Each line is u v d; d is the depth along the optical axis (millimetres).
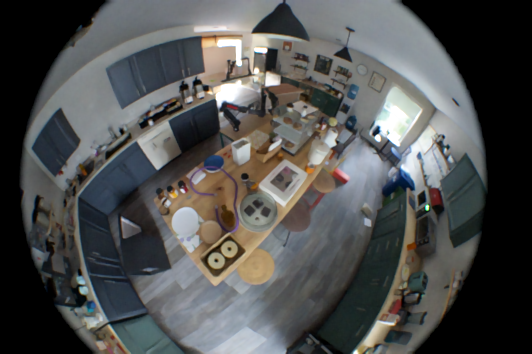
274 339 962
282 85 2941
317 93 3220
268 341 945
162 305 1096
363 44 974
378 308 558
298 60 3209
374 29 331
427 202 809
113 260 1086
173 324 957
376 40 535
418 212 924
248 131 1644
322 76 3120
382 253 1138
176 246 1618
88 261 601
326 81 3153
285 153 1380
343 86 2884
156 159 2046
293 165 1197
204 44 2615
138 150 1669
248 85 4987
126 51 774
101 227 1242
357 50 1682
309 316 1141
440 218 599
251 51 3900
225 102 1334
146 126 1678
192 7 479
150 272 1326
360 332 465
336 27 791
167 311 1060
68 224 564
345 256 1598
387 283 703
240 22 1518
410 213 1013
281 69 3850
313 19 788
